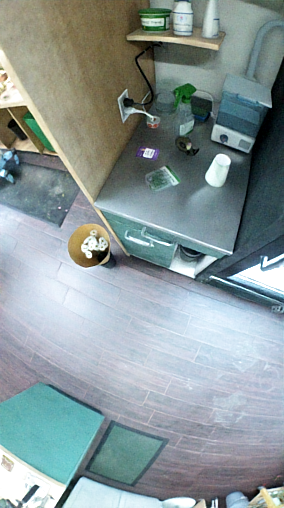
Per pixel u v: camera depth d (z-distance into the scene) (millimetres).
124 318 1466
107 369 1374
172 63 612
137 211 686
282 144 398
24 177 1899
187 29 332
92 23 257
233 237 635
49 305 1535
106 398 1310
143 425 1223
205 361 1328
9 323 1521
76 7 186
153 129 780
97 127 529
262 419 1114
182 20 301
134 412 1262
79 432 896
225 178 656
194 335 1388
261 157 586
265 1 169
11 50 166
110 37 339
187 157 728
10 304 1565
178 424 1202
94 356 1407
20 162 1975
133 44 440
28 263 1645
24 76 228
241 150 705
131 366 1368
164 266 1419
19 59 193
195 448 1111
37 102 293
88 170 591
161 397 1282
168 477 1022
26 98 271
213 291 1456
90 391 1332
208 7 242
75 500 659
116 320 1466
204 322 1405
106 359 1395
